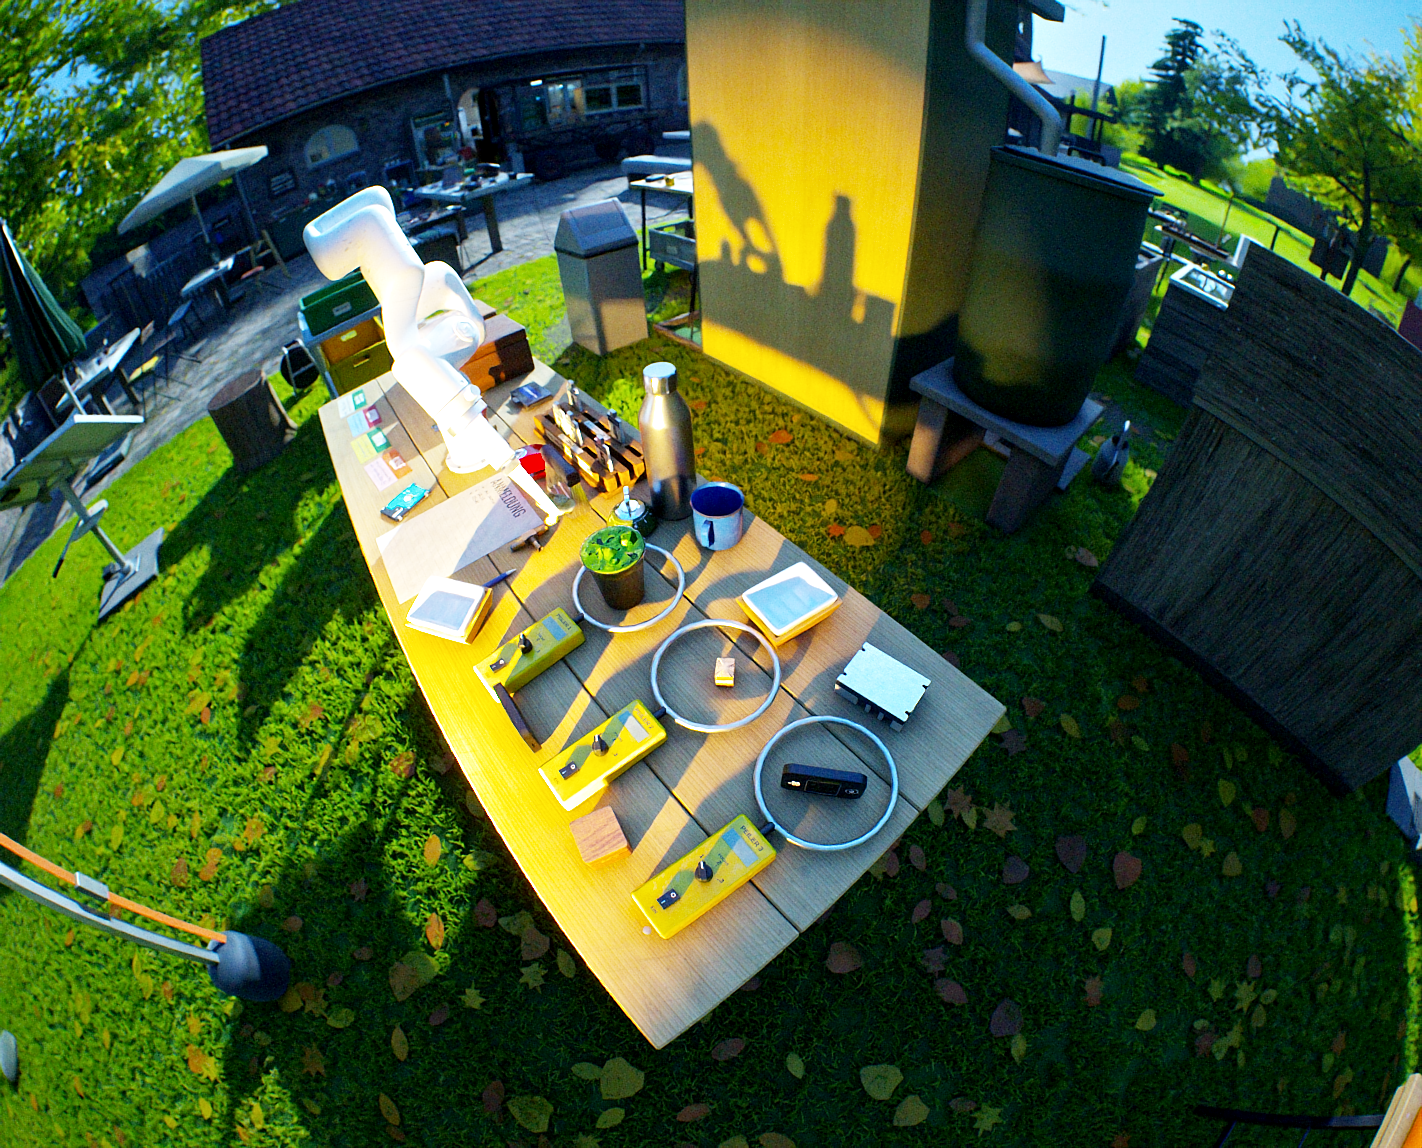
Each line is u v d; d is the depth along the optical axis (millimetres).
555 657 764
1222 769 1274
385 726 1499
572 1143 780
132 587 1856
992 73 1067
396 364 672
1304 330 786
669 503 932
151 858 1075
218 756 1374
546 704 729
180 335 5417
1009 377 1619
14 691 1371
